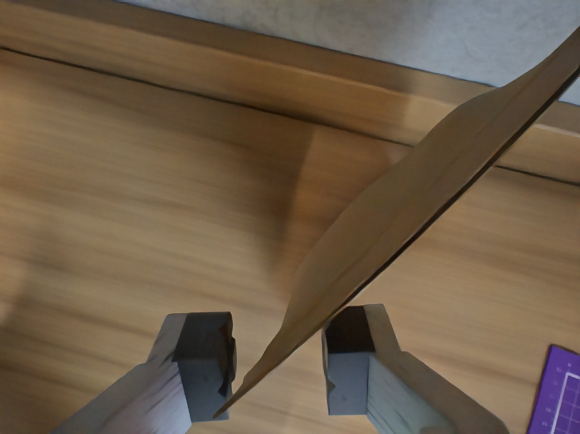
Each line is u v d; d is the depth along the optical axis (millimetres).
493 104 121
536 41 218
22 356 302
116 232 319
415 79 264
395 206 119
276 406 292
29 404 295
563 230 313
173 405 77
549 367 292
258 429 290
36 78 346
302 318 102
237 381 296
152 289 310
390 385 72
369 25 240
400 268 310
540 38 216
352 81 265
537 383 292
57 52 336
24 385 298
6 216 323
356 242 134
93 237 318
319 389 294
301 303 115
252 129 334
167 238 317
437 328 301
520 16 205
